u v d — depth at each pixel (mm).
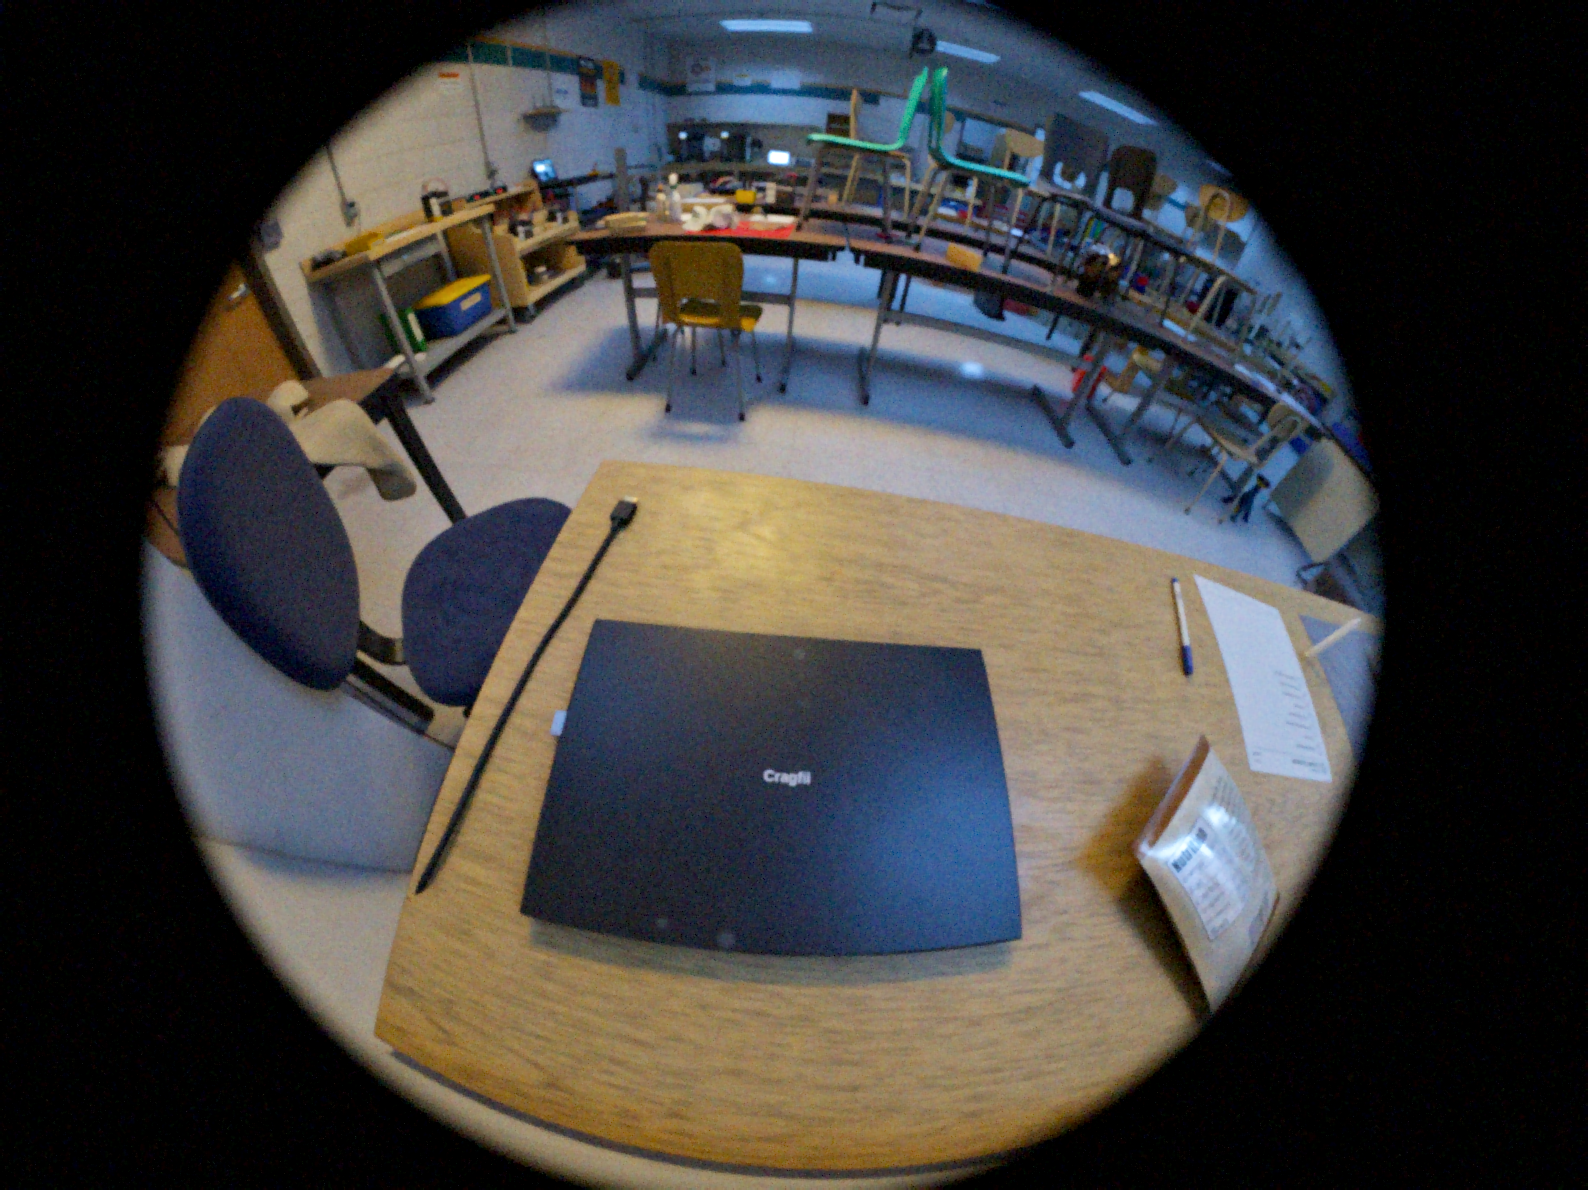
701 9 2424
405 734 694
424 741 750
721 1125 150
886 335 2598
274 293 1098
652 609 369
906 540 433
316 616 434
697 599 377
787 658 322
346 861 508
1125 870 241
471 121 1736
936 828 250
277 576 360
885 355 2383
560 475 1577
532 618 356
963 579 406
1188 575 435
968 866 235
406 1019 159
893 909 220
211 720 299
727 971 213
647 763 270
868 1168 130
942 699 306
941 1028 188
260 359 1206
